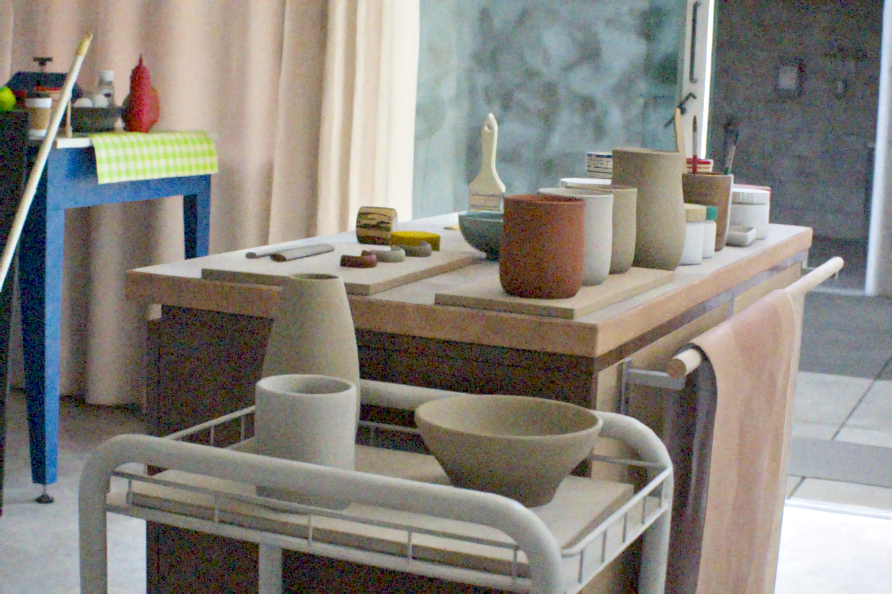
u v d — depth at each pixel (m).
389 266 1.707
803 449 4.505
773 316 1.883
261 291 1.592
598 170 2.329
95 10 4.450
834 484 4.114
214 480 1.336
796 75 11.104
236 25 4.217
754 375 1.754
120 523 3.461
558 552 1.111
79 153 3.555
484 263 1.869
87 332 4.504
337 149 4.084
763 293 2.246
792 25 11.150
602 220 1.617
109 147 3.600
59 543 3.281
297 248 1.795
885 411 5.101
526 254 1.505
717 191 2.103
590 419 1.348
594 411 1.424
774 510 2.028
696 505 1.806
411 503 1.138
